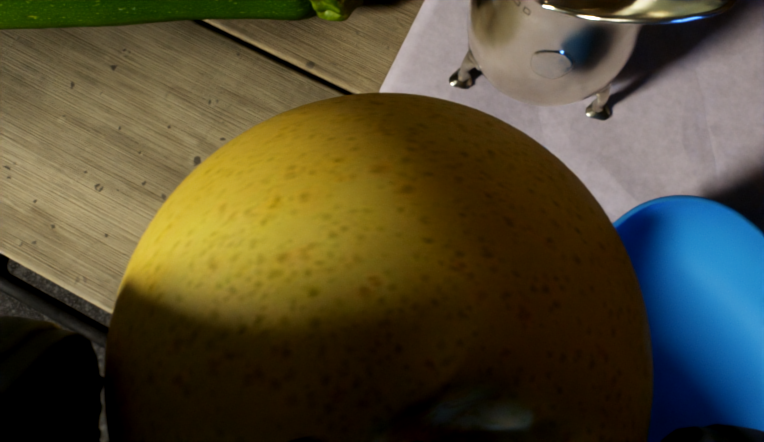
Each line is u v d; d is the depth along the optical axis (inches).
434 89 11.88
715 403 10.45
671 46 11.84
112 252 11.57
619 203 11.34
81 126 12.04
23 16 11.22
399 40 12.12
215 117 11.97
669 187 11.36
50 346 3.25
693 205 9.63
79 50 12.33
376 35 12.15
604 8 8.27
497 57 10.02
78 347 3.58
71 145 11.98
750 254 9.83
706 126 11.54
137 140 11.95
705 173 11.38
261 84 12.06
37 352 3.17
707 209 9.62
